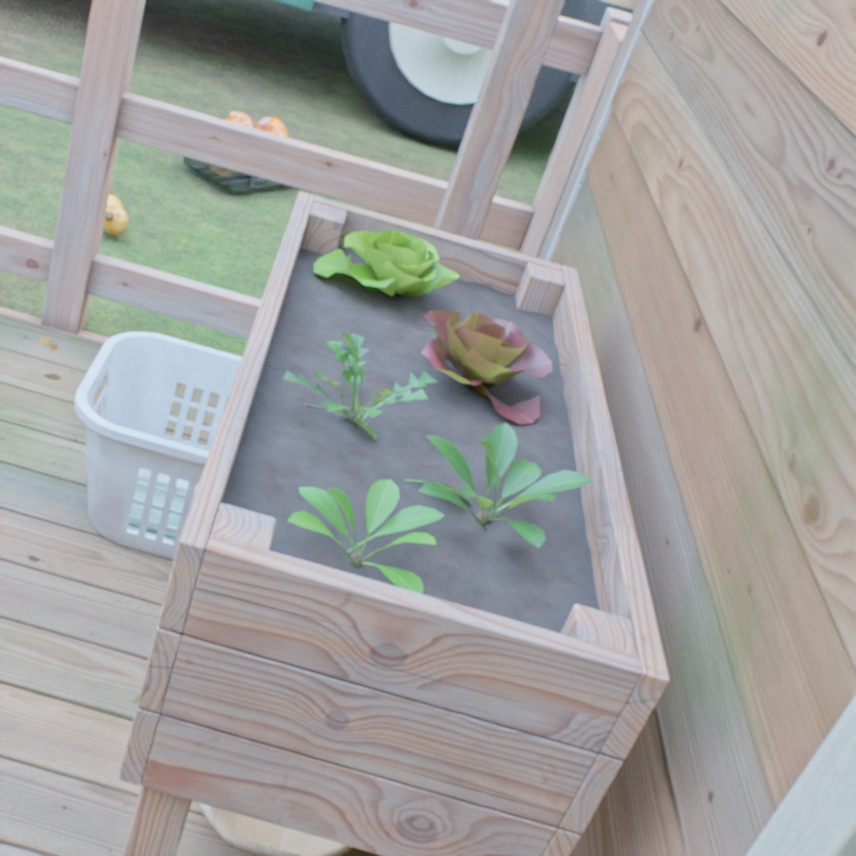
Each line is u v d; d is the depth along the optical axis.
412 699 1.022
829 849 0.755
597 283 1.892
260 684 1.035
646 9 2.069
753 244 1.272
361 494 1.192
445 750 1.041
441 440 1.207
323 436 1.269
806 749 0.878
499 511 1.225
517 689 0.996
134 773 1.112
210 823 1.620
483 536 1.176
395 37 4.657
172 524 2.298
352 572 1.081
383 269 1.558
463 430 1.349
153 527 2.287
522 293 1.675
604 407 1.360
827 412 0.996
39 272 2.845
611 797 1.220
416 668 1.001
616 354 1.670
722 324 1.288
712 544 1.150
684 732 1.091
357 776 1.072
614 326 1.723
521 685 0.993
